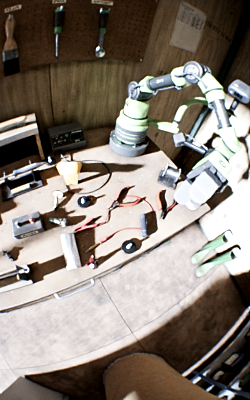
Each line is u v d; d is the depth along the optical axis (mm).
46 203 494
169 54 537
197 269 1310
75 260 394
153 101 784
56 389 485
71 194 531
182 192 354
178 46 499
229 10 243
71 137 608
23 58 299
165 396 264
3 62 242
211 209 1379
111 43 399
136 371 564
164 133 1084
